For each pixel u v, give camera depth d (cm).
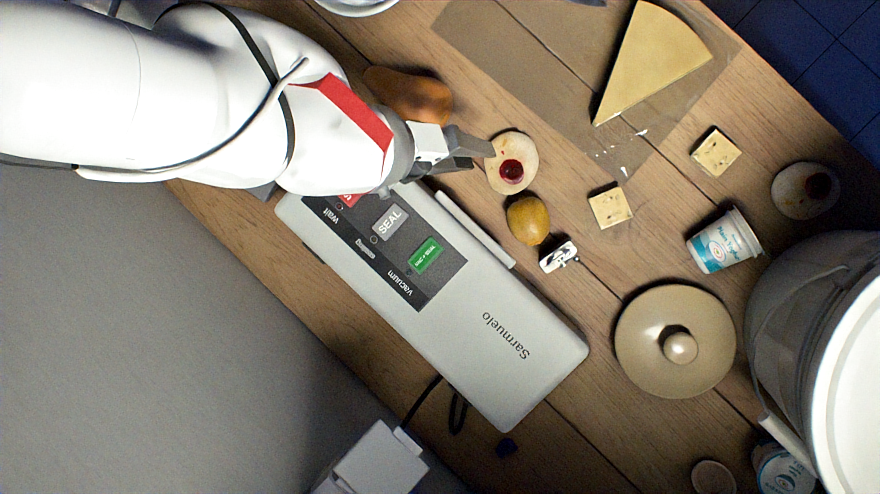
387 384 77.0
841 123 146.3
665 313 68.2
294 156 44.0
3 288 46.7
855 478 43.0
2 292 46.3
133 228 67.5
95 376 47.1
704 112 67.6
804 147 66.2
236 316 69.3
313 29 74.0
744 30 147.9
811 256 59.3
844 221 66.3
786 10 145.8
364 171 47.4
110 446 43.0
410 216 65.8
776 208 67.4
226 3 75.5
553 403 73.8
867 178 65.4
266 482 52.2
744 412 70.1
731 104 67.1
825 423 43.4
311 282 77.3
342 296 76.8
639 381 69.5
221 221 78.5
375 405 76.7
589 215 70.8
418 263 65.7
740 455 70.7
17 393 40.6
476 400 66.6
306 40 45.2
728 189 68.0
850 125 146.0
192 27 36.5
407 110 66.5
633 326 69.0
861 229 66.0
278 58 43.1
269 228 77.5
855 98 145.2
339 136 44.6
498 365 65.8
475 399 66.6
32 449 38.4
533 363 65.2
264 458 54.4
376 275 67.0
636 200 69.8
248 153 36.7
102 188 69.0
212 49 35.7
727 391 70.2
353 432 68.3
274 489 52.3
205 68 33.5
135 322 55.7
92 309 52.7
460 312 66.0
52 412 41.5
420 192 65.8
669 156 68.7
